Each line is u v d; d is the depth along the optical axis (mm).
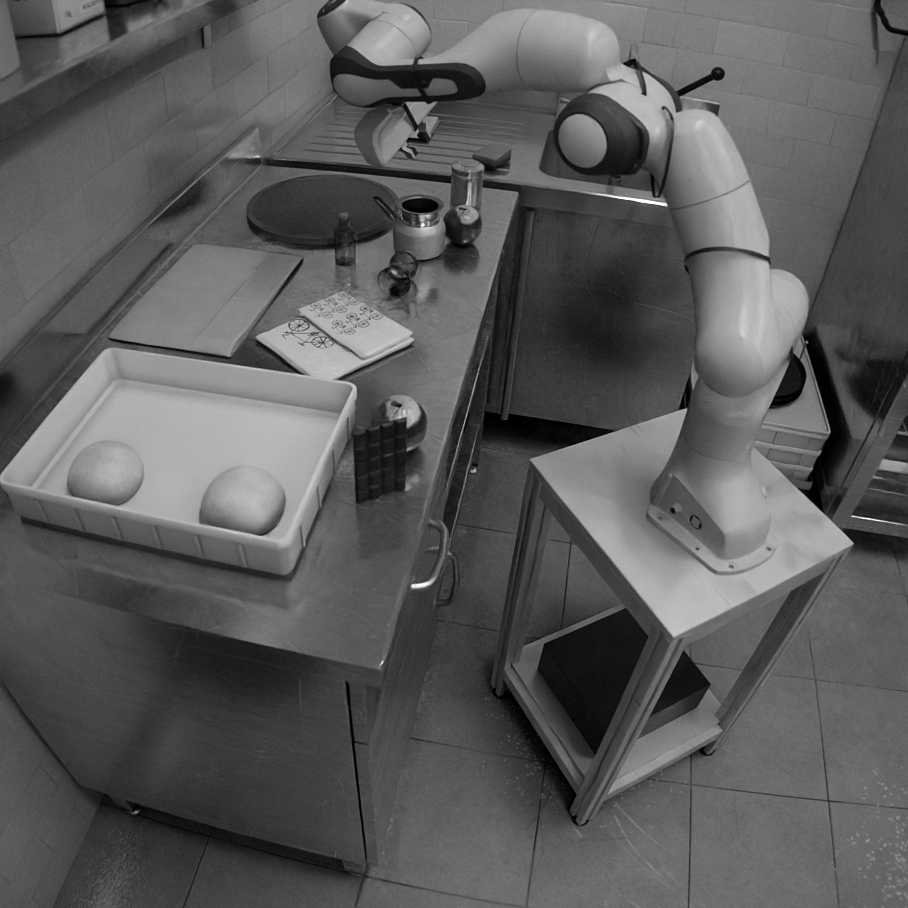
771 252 2358
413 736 1675
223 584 887
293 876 1423
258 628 845
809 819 1536
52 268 1114
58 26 755
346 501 996
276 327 1268
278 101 1869
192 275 1391
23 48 725
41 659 1000
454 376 1202
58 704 1100
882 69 1906
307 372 1174
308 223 1545
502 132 2034
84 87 702
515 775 1614
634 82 919
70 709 1101
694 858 1477
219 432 1067
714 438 1064
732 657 1857
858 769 1624
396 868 1449
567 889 1429
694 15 1935
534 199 1780
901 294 1739
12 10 742
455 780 1601
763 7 1877
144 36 783
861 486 1914
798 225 2277
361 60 1029
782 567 1122
